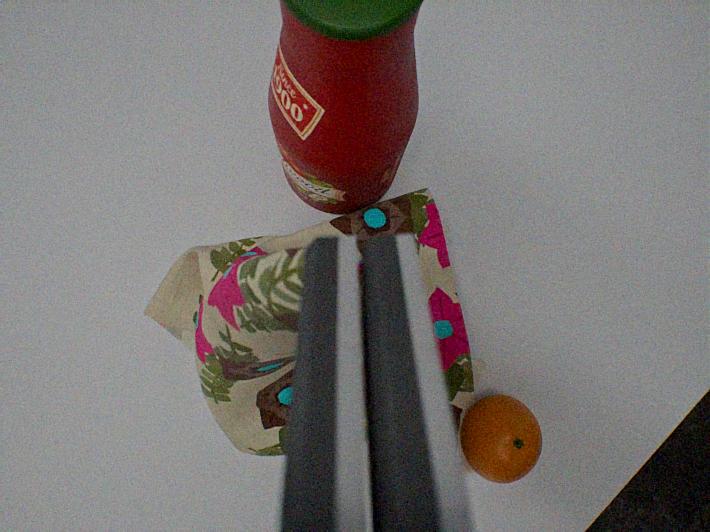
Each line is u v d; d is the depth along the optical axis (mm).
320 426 62
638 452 364
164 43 395
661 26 411
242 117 388
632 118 399
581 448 363
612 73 404
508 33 405
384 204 361
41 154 379
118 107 386
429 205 364
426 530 52
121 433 354
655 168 394
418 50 401
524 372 369
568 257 382
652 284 381
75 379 358
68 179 377
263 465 354
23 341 360
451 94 397
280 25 400
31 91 386
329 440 60
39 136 381
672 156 396
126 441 353
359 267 103
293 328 184
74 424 354
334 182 301
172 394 359
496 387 367
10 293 365
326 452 59
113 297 367
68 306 365
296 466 58
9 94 385
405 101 251
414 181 386
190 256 354
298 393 67
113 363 360
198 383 360
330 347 73
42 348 360
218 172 382
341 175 288
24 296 365
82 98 386
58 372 358
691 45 409
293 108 248
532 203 387
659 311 378
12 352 359
